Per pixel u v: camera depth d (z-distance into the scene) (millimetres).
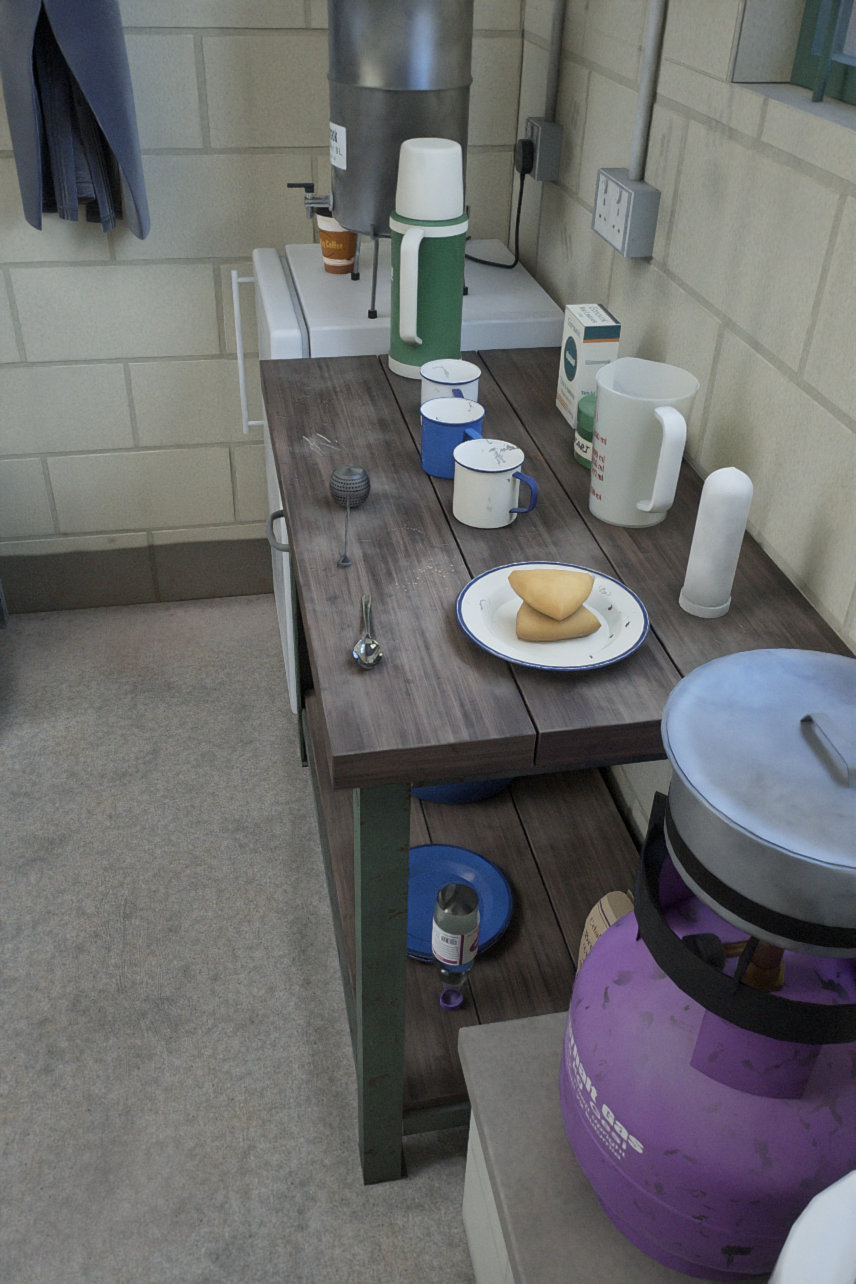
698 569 1130
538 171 1881
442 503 1348
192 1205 1422
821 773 747
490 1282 1249
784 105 1155
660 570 1230
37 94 1892
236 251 2145
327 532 1280
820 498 1154
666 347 1508
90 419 2286
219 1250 1376
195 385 2287
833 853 679
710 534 1102
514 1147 1083
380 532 1283
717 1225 868
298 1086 1565
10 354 2176
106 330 2186
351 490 1301
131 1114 1523
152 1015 1654
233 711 2254
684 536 1295
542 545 1269
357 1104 1544
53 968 1719
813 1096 836
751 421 1288
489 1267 1247
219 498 2447
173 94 1966
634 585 1202
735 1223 860
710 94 1317
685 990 807
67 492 2369
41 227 1938
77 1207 1415
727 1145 835
